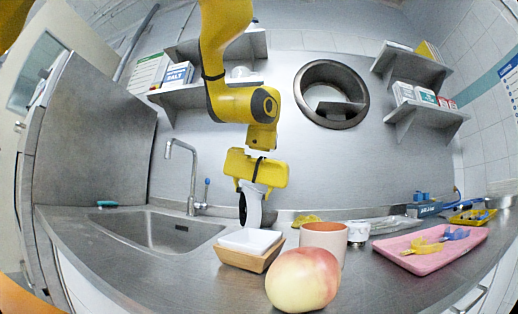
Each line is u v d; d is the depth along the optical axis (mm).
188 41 733
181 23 1092
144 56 1063
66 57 270
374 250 267
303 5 960
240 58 882
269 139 461
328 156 711
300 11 944
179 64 780
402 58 592
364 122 718
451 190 542
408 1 715
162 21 1166
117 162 581
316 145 729
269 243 251
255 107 371
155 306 107
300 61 837
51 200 251
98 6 867
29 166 179
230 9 242
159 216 606
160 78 959
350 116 751
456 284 56
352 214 626
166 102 763
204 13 255
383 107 719
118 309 155
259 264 220
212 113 432
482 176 361
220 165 769
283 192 706
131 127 664
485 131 341
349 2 933
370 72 770
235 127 800
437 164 598
